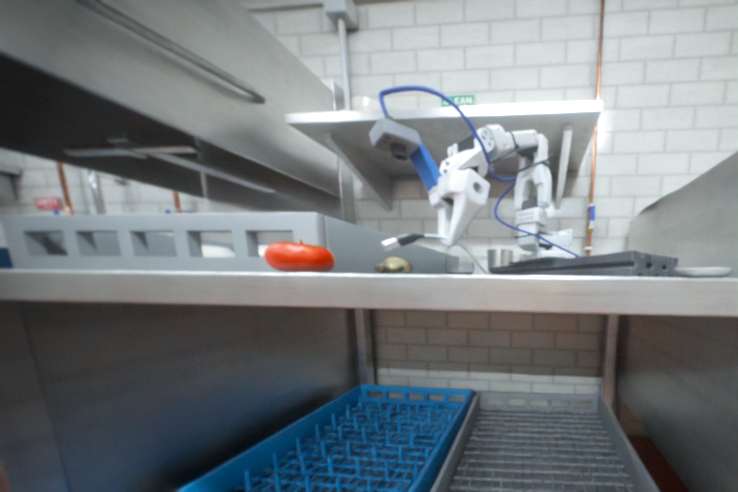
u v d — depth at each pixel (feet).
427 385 3.245
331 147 2.152
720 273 1.057
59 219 0.962
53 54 1.121
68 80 1.161
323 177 2.537
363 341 2.976
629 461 1.830
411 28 2.668
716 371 1.315
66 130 2.041
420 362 3.207
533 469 1.877
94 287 0.687
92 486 1.252
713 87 2.521
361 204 2.980
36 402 1.022
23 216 0.973
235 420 1.845
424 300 0.616
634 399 2.377
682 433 1.599
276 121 2.072
